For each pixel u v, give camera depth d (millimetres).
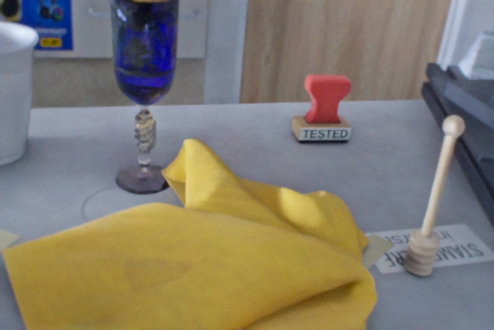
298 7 2197
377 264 395
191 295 310
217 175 408
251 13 2156
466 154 527
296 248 337
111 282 328
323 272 332
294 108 627
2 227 392
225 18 2056
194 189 403
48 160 478
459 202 482
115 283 327
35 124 534
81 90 2031
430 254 380
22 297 328
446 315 357
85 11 1890
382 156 544
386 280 381
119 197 439
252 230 349
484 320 356
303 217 398
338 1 2231
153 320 296
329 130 549
